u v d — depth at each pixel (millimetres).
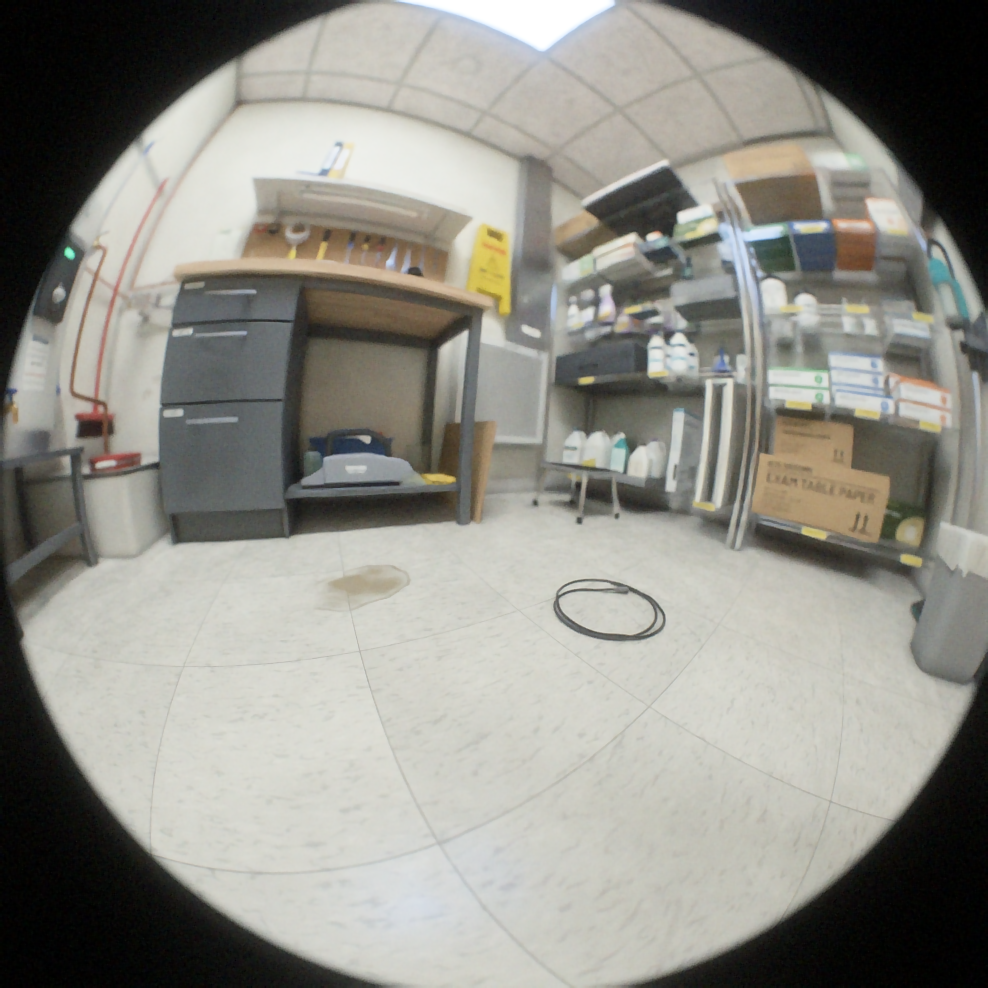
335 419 1169
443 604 539
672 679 339
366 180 875
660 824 129
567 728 272
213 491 564
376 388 1249
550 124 901
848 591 473
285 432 720
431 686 328
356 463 857
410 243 1088
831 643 307
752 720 224
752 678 301
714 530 1181
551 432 1912
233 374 543
